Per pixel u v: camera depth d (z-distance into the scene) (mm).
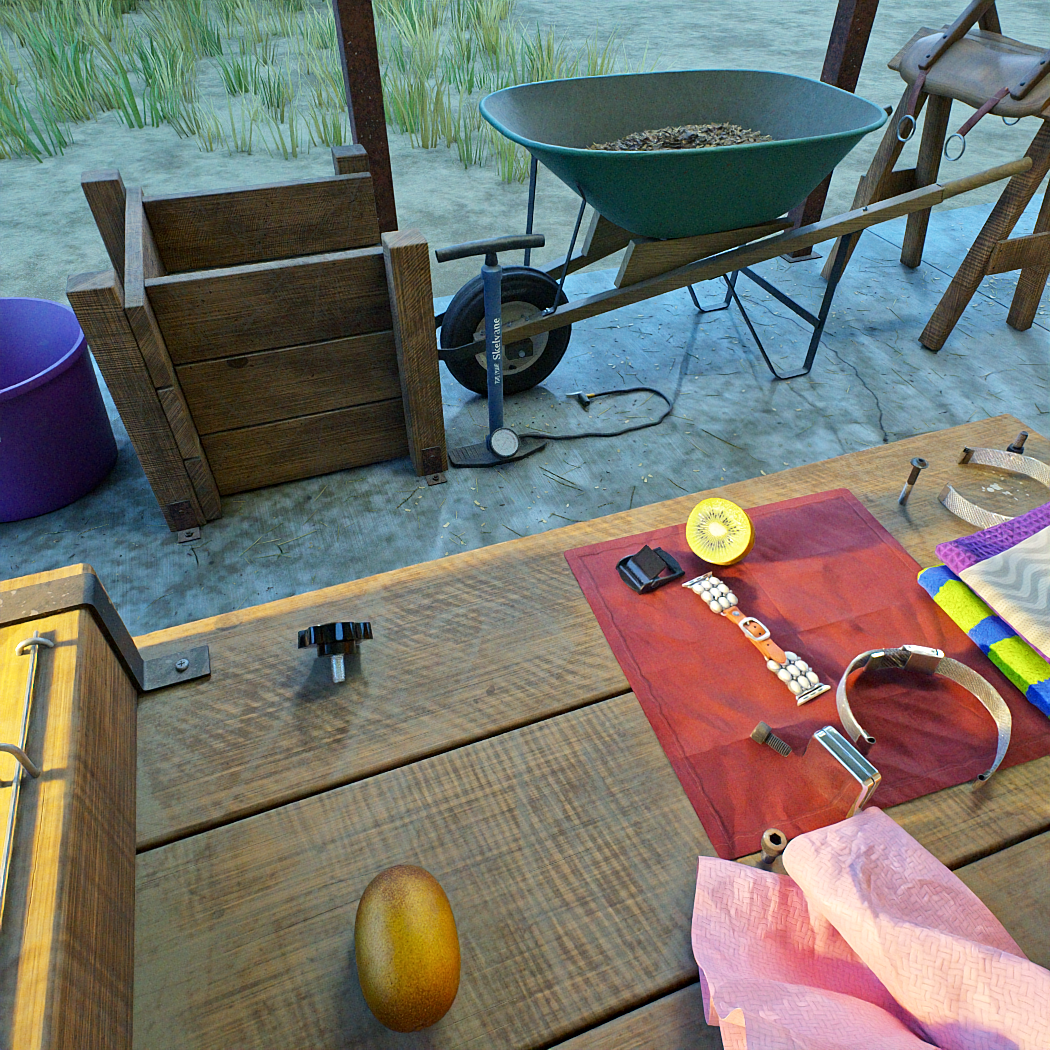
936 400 2286
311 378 1824
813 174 1929
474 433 2167
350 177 2038
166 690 515
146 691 511
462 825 446
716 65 5309
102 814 395
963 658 533
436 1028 372
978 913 389
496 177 3703
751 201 1934
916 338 2556
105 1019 342
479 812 452
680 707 503
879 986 383
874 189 2636
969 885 423
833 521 637
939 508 650
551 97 2116
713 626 554
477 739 491
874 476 682
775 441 2138
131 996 377
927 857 402
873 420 2212
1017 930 406
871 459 700
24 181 3621
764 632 542
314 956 396
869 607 567
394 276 1644
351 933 403
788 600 572
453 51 5629
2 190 3534
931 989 330
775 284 2855
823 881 375
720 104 2272
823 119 2126
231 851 435
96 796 393
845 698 488
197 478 1793
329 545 1832
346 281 1703
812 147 1816
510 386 2273
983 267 2313
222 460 1882
